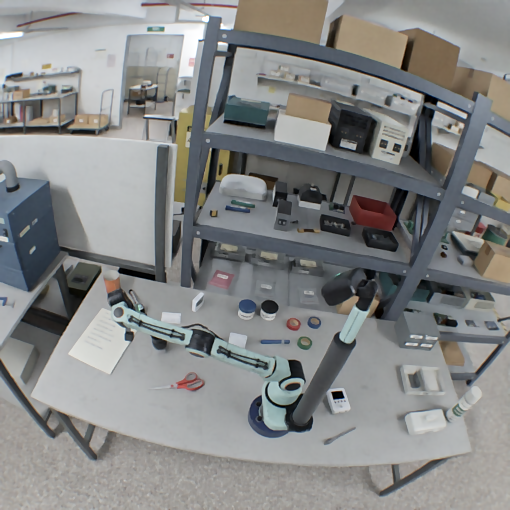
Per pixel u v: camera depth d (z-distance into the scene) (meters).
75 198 1.377
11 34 3.149
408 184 1.318
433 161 1.660
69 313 1.632
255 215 1.696
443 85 1.168
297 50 1.040
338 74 3.200
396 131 1.339
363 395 1.207
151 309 1.397
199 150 1.295
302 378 0.873
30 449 1.240
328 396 1.169
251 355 0.827
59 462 1.257
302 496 1.431
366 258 1.555
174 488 1.355
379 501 1.408
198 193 1.540
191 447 0.921
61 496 1.089
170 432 0.950
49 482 1.128
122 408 0.977
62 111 5.897
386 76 1.063
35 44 4.820
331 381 0.726
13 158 1.247
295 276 2.086
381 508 1.366
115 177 1.312
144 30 4.950
